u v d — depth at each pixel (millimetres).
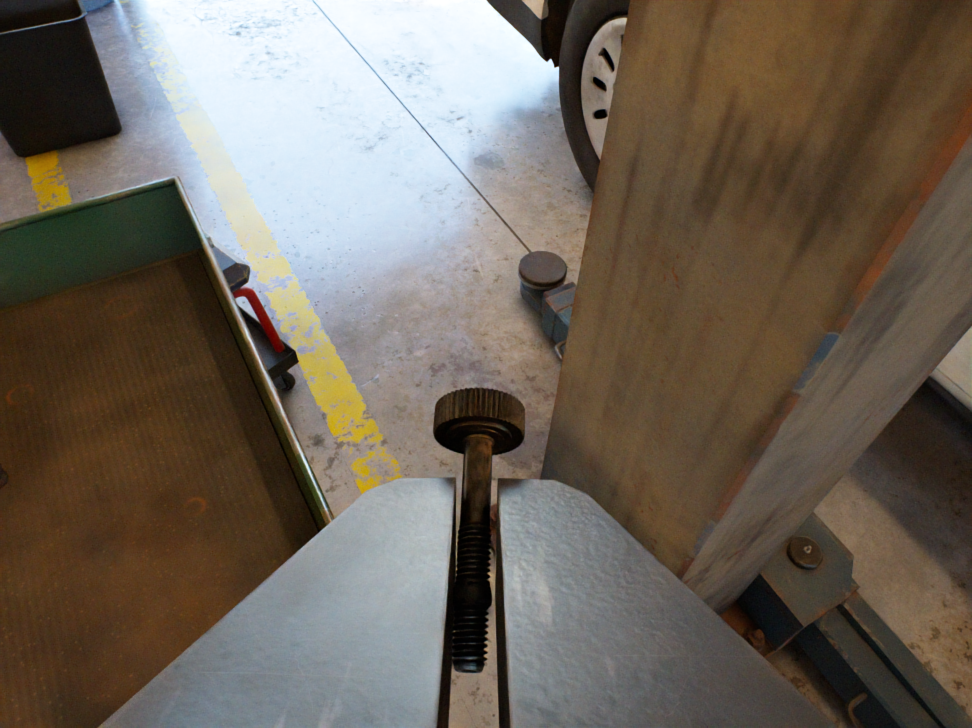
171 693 74
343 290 1843
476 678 1244
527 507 113
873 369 632
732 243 576
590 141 2022
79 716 410
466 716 1205
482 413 125
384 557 99
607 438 912
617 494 947
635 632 84
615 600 90
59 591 456
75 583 459
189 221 641
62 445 525
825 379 581
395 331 1757
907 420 1621
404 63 2589
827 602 1193
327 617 86
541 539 104
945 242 491
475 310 1809
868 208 454
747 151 527
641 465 856
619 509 959
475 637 110
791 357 564
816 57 448
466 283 1870
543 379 1672
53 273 612
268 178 2136
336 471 1501
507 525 107
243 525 488
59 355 579
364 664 78
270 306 1800
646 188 650
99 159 2176
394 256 1930
